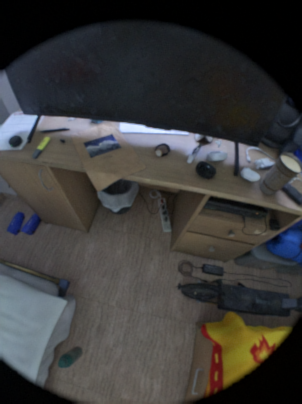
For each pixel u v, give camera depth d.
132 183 1.209
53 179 0.740
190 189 0.577
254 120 0.502
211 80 0.440
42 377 0.681
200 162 0.531
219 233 0.820
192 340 0.943
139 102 0.552
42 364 0.672
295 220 0.591
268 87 0.400
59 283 0.857
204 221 0.757
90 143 0.668
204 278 1.121
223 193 0.555
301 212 0.527
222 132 0.572
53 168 0.701
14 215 1.352
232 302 0.921
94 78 0.508
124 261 1.178
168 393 0.800
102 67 0.474
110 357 0.901
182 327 0.980
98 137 0.686
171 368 0.871
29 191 0.895
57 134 0.703
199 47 0.373
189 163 0.617
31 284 0.693
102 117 0.632
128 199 1.129
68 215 1.058
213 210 0.737
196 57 0.398
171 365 0.879
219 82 0.439
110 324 0.990
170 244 1.228
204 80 0.446
